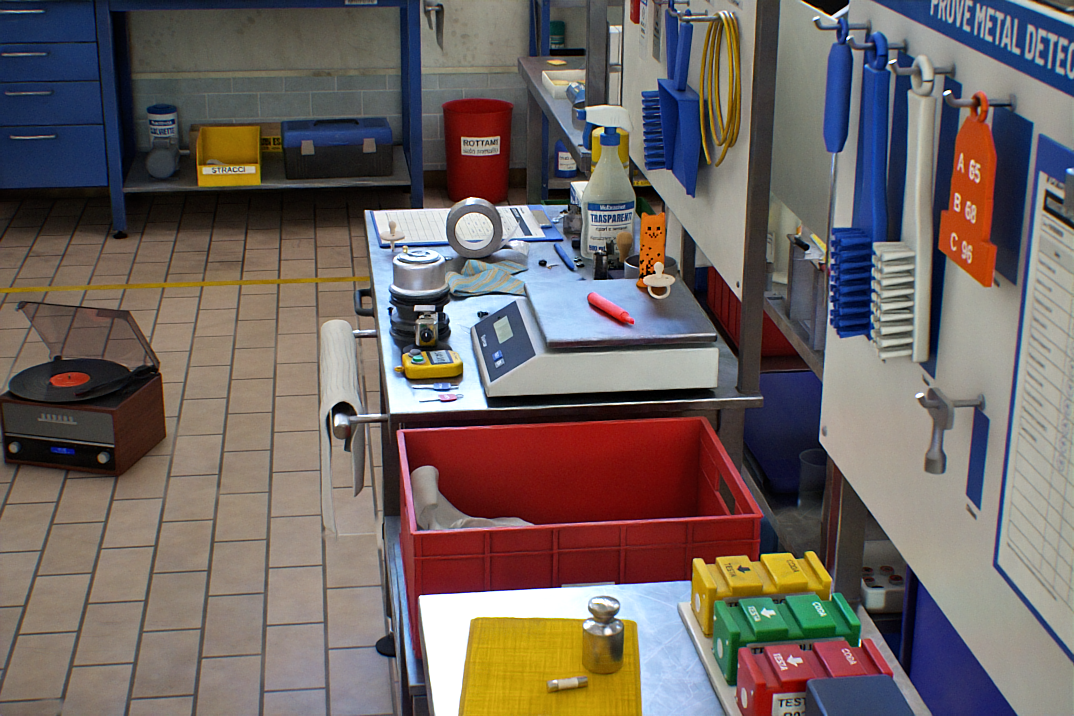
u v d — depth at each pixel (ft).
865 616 5.627
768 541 10.844
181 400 15.332
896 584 8.377
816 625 5.130
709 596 5.369
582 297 7.845
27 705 10.538
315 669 10.968
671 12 7.860
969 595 4.368
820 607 5.235
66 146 19.713
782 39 8.409
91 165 19.825
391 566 10.196
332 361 7.938
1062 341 3.560
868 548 8.527
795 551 8.604
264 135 21.310
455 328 8.300
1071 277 3.504
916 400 4.707
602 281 8.075
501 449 7.250
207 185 20.076
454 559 6.322
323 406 7.555
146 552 12.505
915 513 4.749
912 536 4.781
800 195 8.199
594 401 7.411
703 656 5.330
